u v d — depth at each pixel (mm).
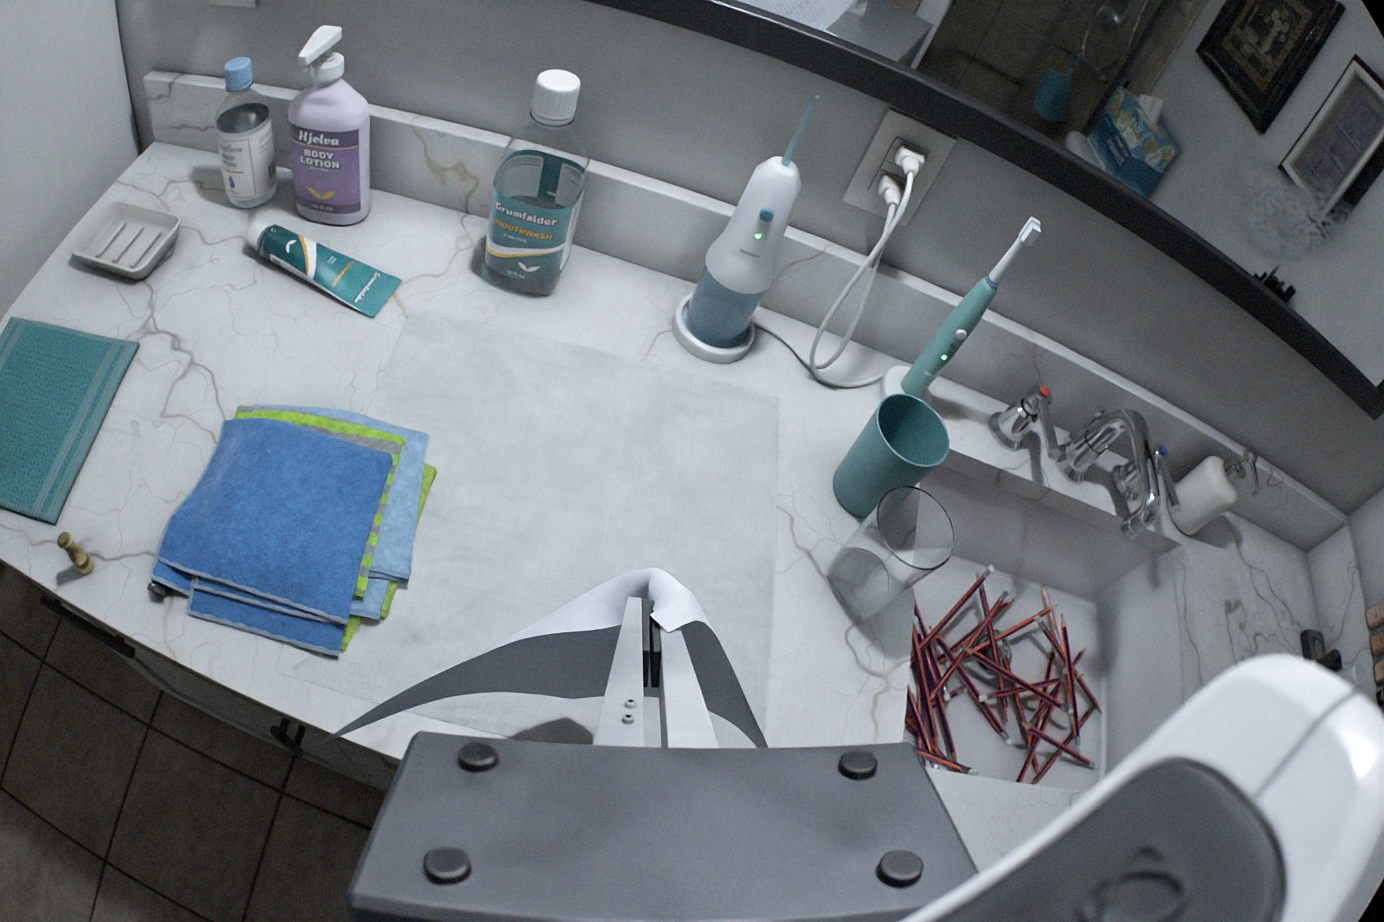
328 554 527
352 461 568
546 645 378
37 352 572
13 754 1042
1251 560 821
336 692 510
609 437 679
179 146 763
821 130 642
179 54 671
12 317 582
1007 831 558
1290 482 781
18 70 498
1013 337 748
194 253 683
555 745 113
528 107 688
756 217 622
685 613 210
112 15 609
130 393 586
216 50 665
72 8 534
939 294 740
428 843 88
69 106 614
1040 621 838
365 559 543
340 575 523
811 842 92
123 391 585
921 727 755
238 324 652
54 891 931
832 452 728
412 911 76
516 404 675
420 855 85
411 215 771
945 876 83
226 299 663
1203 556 794
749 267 663
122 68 680
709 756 112
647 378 723
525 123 705
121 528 523
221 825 1136
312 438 571
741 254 655
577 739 535
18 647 1159
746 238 641
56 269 631
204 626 505
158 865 1050
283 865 1134
